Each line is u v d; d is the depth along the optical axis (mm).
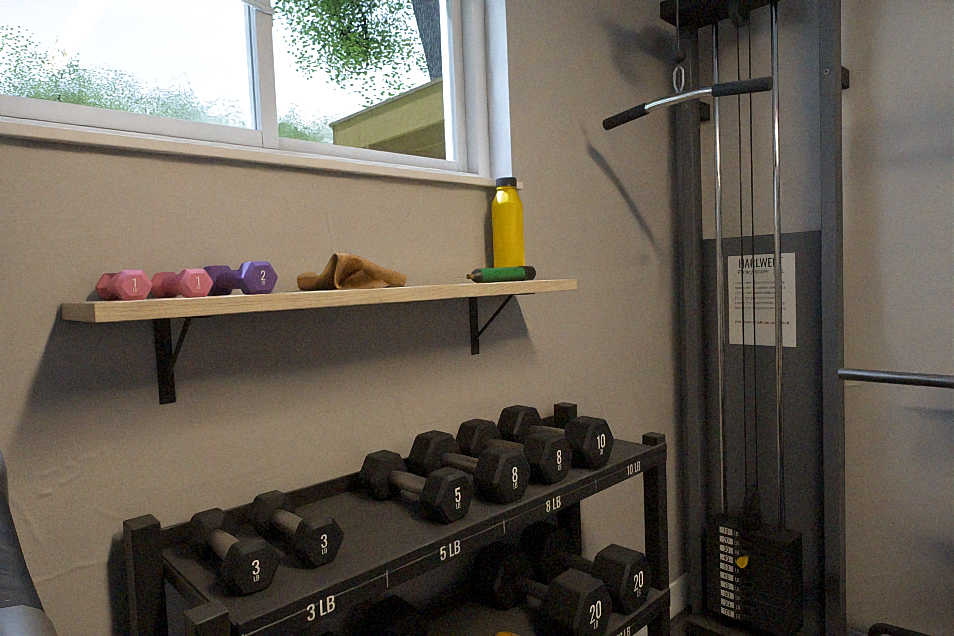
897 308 1680
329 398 1193
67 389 895
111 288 833
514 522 1029
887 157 1673
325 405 1187
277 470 1121
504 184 1421
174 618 1000
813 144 1805
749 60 1794
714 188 2031
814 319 1763
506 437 1388
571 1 1706
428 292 1093
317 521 866
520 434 1371
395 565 859
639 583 1328
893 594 1733
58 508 888
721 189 1845
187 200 1007
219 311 839
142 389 964
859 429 1767
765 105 1896
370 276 1070
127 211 946
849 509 1800
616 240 1872
